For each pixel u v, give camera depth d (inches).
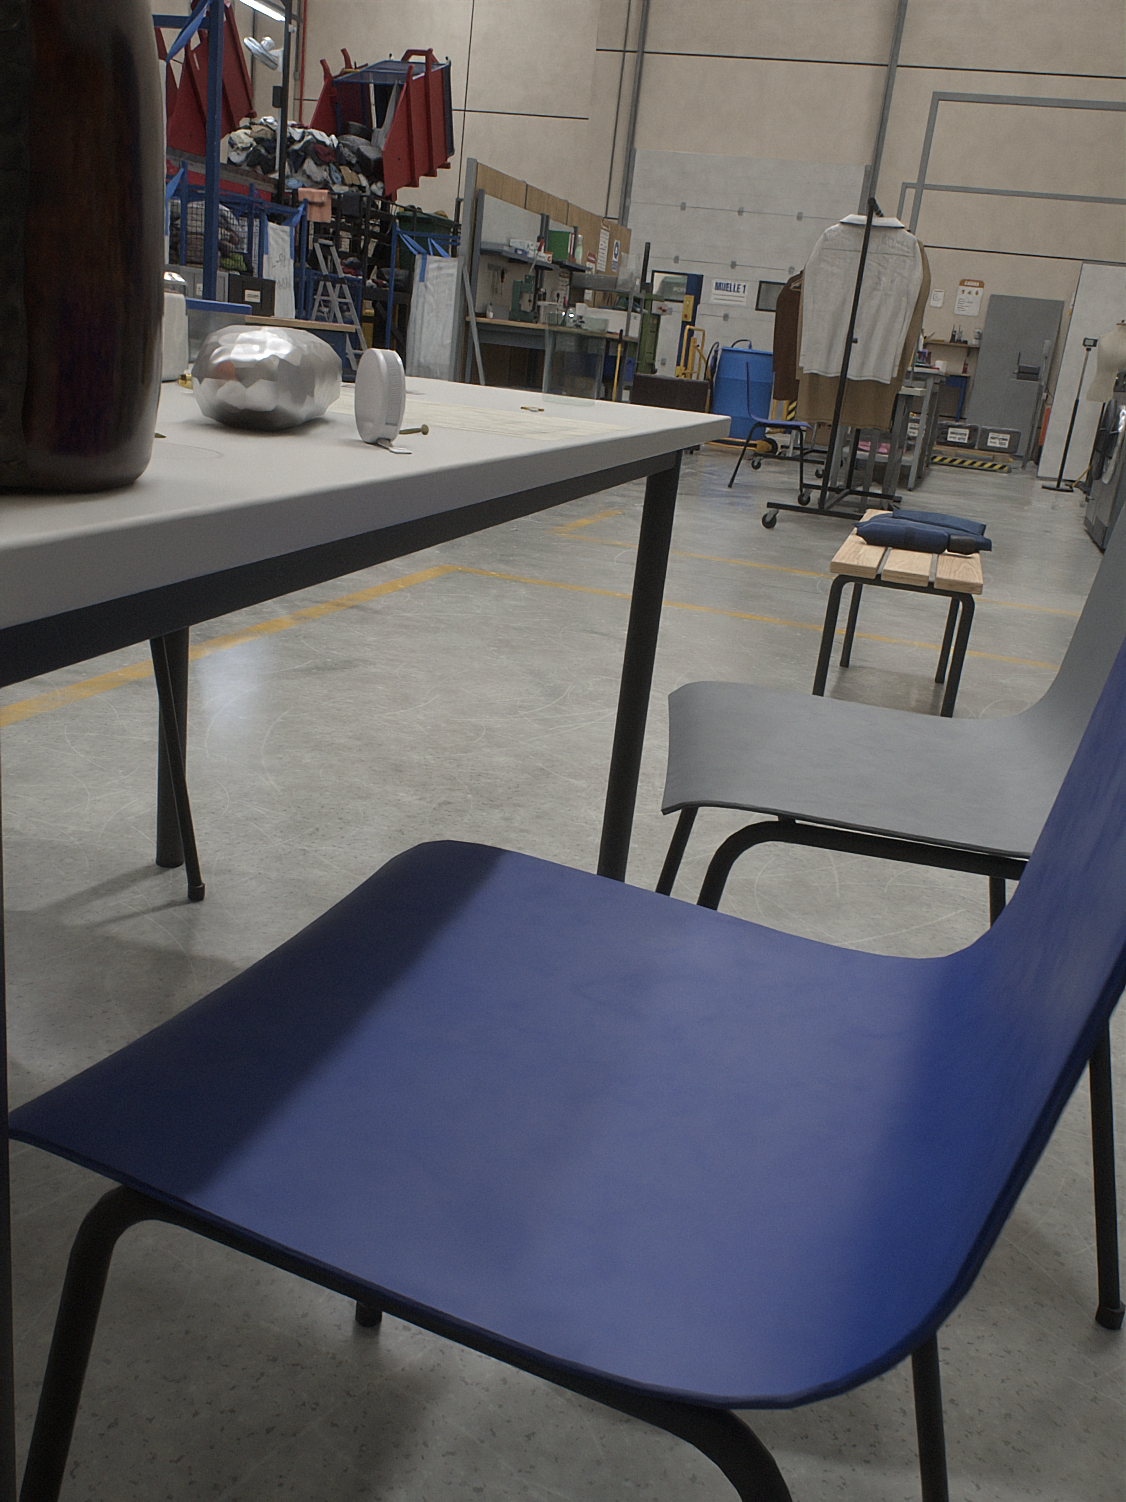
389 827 86.46
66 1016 59.82
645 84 662.15
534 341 388.70
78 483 17.37
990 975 29.29
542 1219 22.56
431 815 89.42
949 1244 19.48
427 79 698.91
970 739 56.32
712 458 432.83
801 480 337.74
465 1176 23.37
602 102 670.56
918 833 43.19
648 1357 19.59
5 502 16.34
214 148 197.12
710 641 154.11
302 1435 38.97
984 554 263.72
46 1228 46.29
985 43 612.87
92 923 68.83
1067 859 26.26
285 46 573.38
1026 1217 53.18
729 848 44.57
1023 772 52.11
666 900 35.61
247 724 104.31
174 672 73.04
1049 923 25.35
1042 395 558.14
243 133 618.02
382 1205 22.17
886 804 46.24
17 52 14.98
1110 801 23.74
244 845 80.95
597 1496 38.05
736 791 44.85
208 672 117.62
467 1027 28.39
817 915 80.26
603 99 670.04
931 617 186.34
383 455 27.18
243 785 91.01
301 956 30.55
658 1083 27.45
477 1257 21.29
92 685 109.88
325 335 251.09
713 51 648.75
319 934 31.88
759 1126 26.32
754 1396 18.69
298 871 78.09
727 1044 29.35
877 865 89.58
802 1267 21.75
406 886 34.66
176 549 17.28
